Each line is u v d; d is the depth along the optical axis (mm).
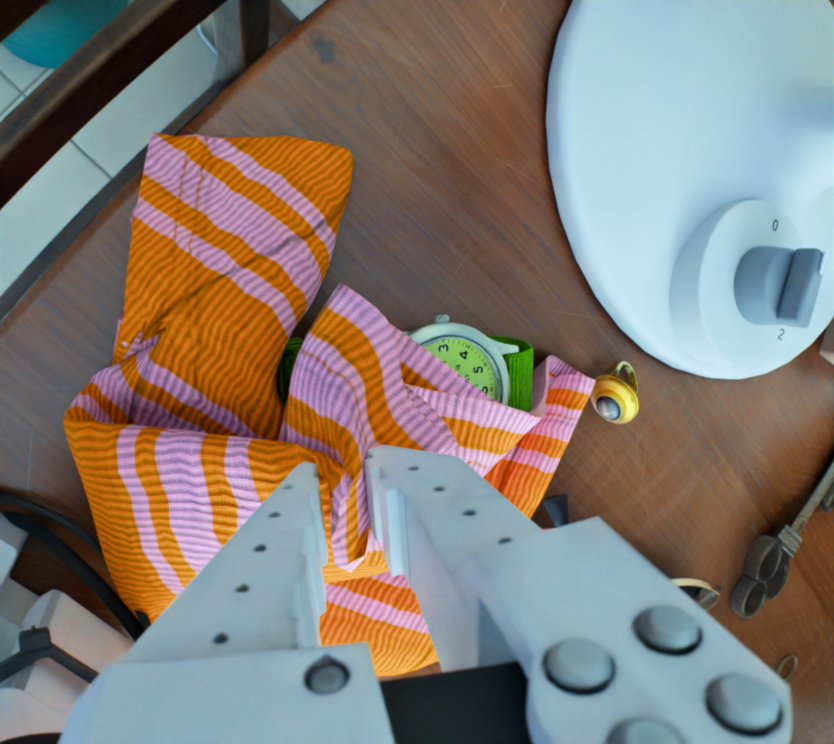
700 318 219
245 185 172
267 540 88
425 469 108
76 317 173
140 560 145
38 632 120
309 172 180
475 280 221
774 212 225
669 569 286
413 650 207
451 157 210
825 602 352
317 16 185
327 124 192
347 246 202
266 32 388
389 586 206
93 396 163
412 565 102
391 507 103
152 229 158
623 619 54
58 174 776
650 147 212
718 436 283
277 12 788
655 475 271
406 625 205
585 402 227
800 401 304
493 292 225
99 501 147
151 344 168
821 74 230
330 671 54
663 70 208
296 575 79
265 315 157
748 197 221
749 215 220
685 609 55
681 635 50
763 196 222
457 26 202
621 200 216
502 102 213
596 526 69
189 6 292
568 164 212
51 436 176
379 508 114
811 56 227
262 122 184
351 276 204
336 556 107
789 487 313
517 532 85
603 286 229
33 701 107
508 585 60
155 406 161
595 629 53
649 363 258
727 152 214
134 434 136
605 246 221
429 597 91
